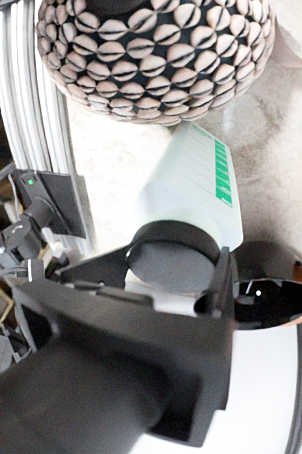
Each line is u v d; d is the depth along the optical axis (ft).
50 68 0.339
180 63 0.276
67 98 0.885
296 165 0.820
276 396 1.149
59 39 0.259
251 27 0.207
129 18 0.203
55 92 0.806
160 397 0.168
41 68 0.680
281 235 1.157
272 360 1.457
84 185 1.317
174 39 0.232
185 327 0.165
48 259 5.951
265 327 1.222
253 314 1.344
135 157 1.073
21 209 4.567
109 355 0.175
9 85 0.797
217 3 0.175
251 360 1.492
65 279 0.321
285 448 0.628
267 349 1.556
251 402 1.158
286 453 0.558
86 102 0.430
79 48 0.259
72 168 1.219
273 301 1.283
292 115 0.662
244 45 0.256
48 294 0.235
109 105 0.434
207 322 0.169
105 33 0.233
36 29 0.251
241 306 1.419
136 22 0.207
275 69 0.547
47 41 0.262
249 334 1.704
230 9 0.184
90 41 0.244
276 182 0.928
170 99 0.363
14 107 0.921
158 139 0.964
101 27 0.216
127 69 0.291
